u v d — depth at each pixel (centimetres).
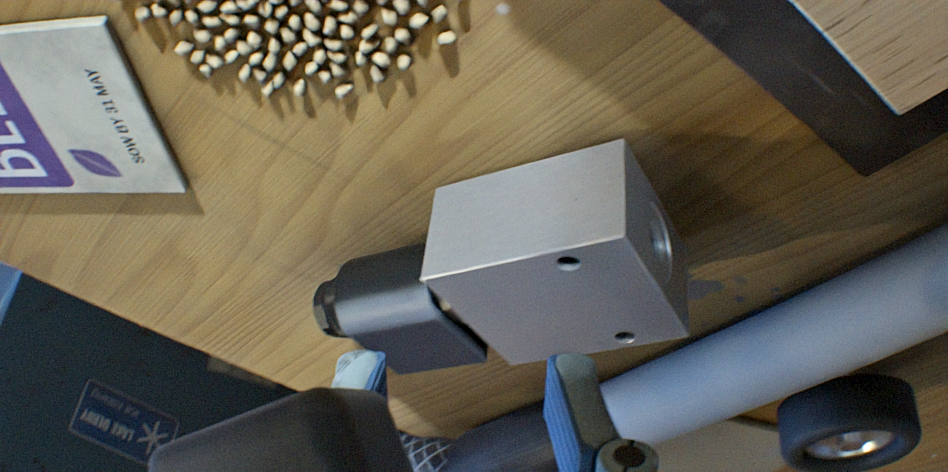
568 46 21.6
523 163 25.5
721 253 28.7
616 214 22.3
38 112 24.0
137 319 35.5
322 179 26.7
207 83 23.4
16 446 81.1
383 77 22.5
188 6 21.0
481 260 23.8
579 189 23.5
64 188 27.1
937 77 18.3
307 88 23.4
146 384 95.2
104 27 21.1
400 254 27.8
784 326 28.5
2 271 101.2
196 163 26.4
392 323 27.5
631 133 24.1
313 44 21.5
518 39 21.5
